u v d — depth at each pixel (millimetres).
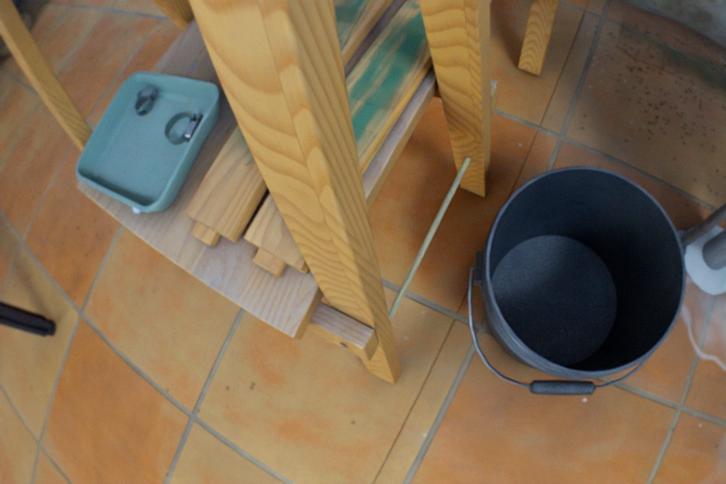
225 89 133
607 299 586
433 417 552
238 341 597
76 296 630
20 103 844
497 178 663
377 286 275
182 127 365
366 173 339
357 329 315
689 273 594
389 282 619
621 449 518
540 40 653
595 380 555
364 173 339
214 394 570
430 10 253
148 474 522
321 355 587
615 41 753
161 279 635
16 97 858
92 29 905
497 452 531
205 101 370
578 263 606
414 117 356
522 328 580
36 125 797
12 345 597
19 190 730
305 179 162
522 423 543
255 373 580
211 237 318
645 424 527
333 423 554
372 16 383
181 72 394
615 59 737
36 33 971
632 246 518
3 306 472
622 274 564
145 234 332
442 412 555
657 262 468
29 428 538
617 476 505
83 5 967
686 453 504
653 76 722
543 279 601
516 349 429
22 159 763
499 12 784
